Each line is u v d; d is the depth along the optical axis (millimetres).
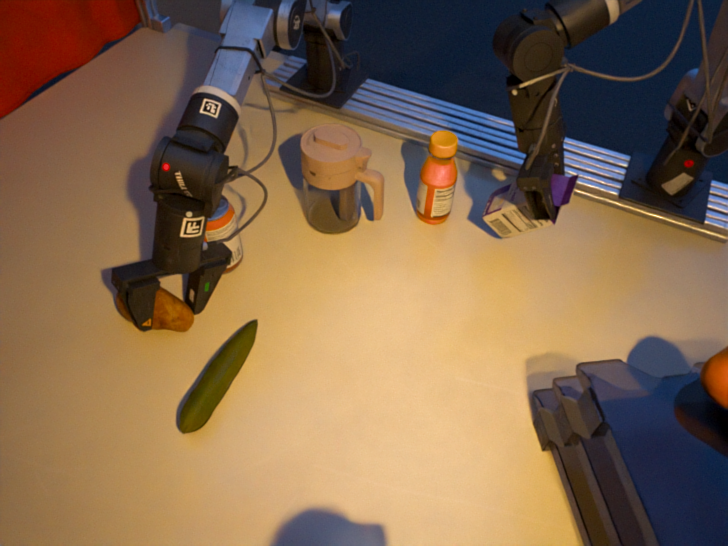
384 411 715
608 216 947
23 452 671
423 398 728
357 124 1081
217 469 664
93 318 791
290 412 711
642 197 924
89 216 914
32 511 630
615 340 792
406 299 827
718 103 760
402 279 850
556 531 631
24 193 943
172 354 759
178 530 621
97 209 925
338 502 644
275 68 1200
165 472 660
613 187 952
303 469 666
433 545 618
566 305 828
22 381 728
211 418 703
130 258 861
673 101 859
